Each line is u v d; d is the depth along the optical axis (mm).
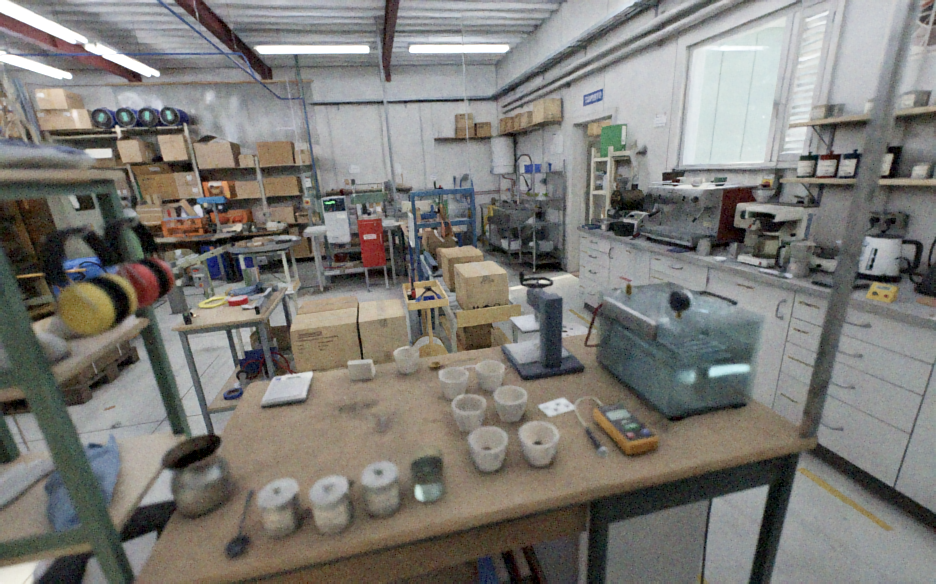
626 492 927
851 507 1813
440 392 1267
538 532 948
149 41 5642
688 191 2808
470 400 1117
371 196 6181
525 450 928
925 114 1961
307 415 1188
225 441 1091
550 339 1289
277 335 3274
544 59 5431
